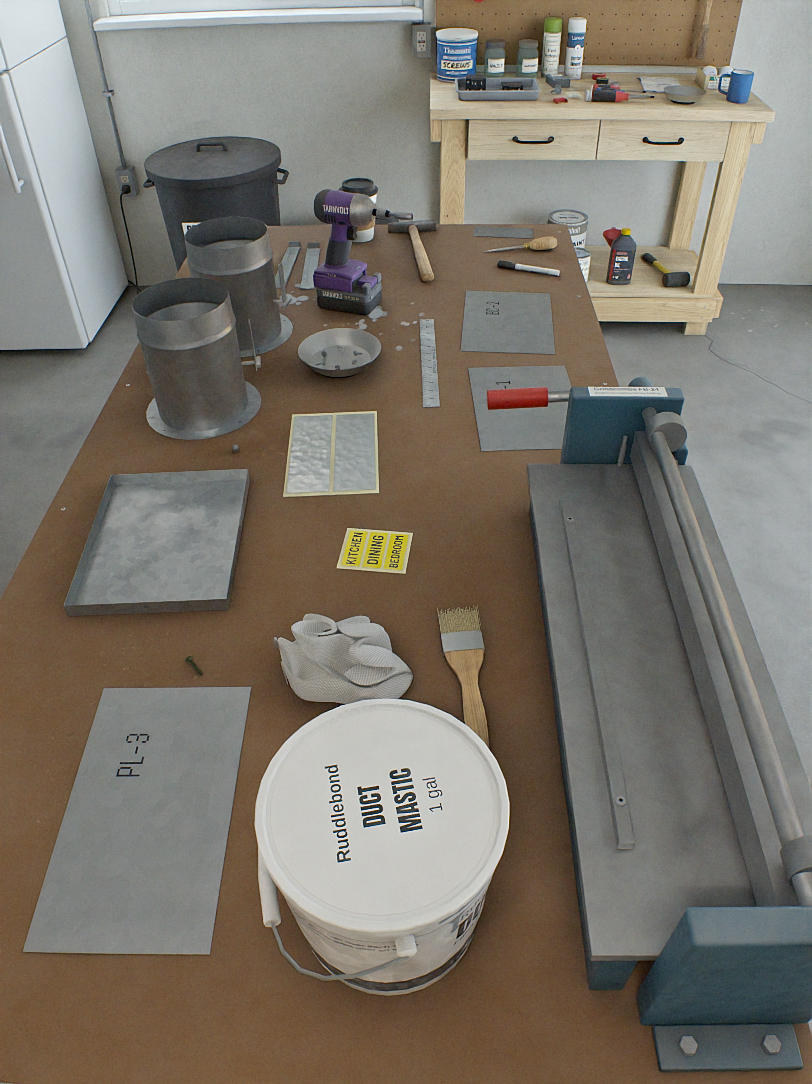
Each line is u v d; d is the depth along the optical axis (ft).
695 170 10.734
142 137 10.803
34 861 2.534
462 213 9.826
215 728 2.900
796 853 1.913
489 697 2.986
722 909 1.787
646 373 10.165
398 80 10.254
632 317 10.589
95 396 10.005
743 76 8.757
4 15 8.285
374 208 4.825
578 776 2.428
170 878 2.488
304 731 2.154
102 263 11.120
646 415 3.332
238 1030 2.167
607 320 10.631
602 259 11.275
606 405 3.360
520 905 2.414
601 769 2.444
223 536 3.661
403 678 2.982
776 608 7.193
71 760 2.811
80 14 9.760
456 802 1.998
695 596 2.717
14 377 10.401
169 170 9.700
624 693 2.650
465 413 4.361
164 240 11.820
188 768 2.780
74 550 3.615
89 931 2.366
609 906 2.134
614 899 2.148
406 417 4.342
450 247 5.995
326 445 4.159
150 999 2.227
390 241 6.097
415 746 2.120
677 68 10.041
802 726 6.267
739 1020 2.111
